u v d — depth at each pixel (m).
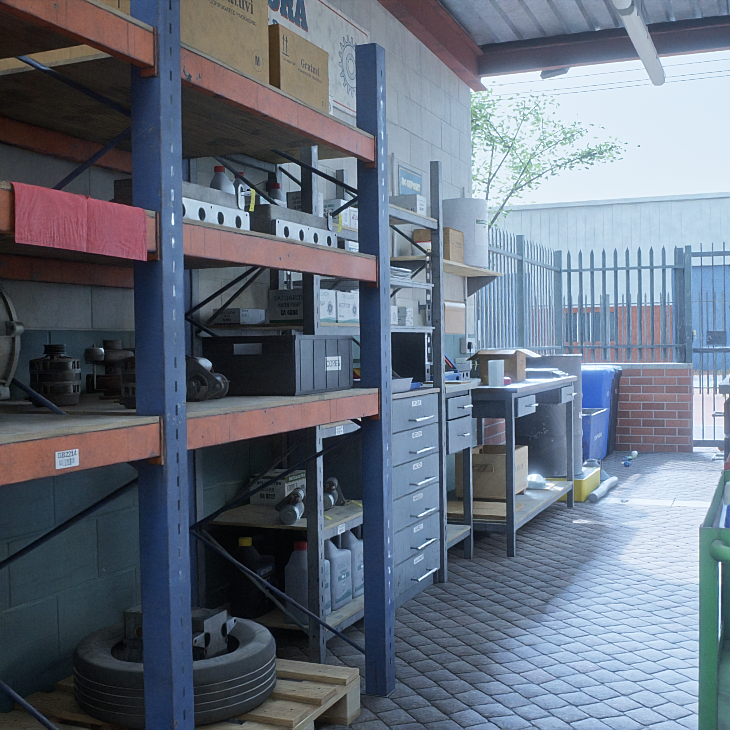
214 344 2.817
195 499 3.571
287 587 3.521
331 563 3.673
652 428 9.918
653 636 3.750
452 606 4.258
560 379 6.203
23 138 2.755
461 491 5.861
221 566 3.842
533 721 2.928
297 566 3.507
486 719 2.964
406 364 5.233
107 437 1.858
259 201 3.531
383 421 3.142
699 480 7.877
